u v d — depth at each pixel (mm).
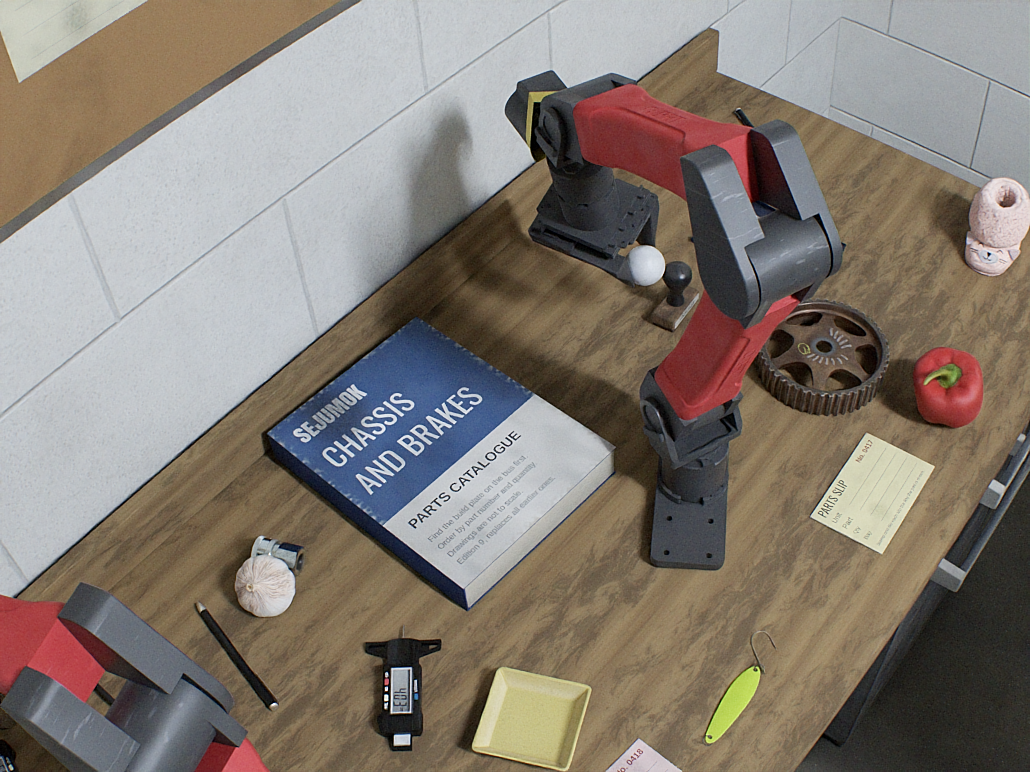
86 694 657
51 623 631
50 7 795
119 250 996
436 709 1049
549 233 1199
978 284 1355
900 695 1811
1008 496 1508
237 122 1035
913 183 1480
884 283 1364
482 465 1175
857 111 2130
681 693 1044
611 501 1188
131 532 1136
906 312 1331
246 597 1099
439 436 1202
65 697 603
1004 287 1349
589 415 1262
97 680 665
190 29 914
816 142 1543
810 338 1272
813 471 1195
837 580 1108
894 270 1377
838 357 1252
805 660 1055
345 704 1057
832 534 1143
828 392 1219
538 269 1411
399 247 1321
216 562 1166
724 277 857
